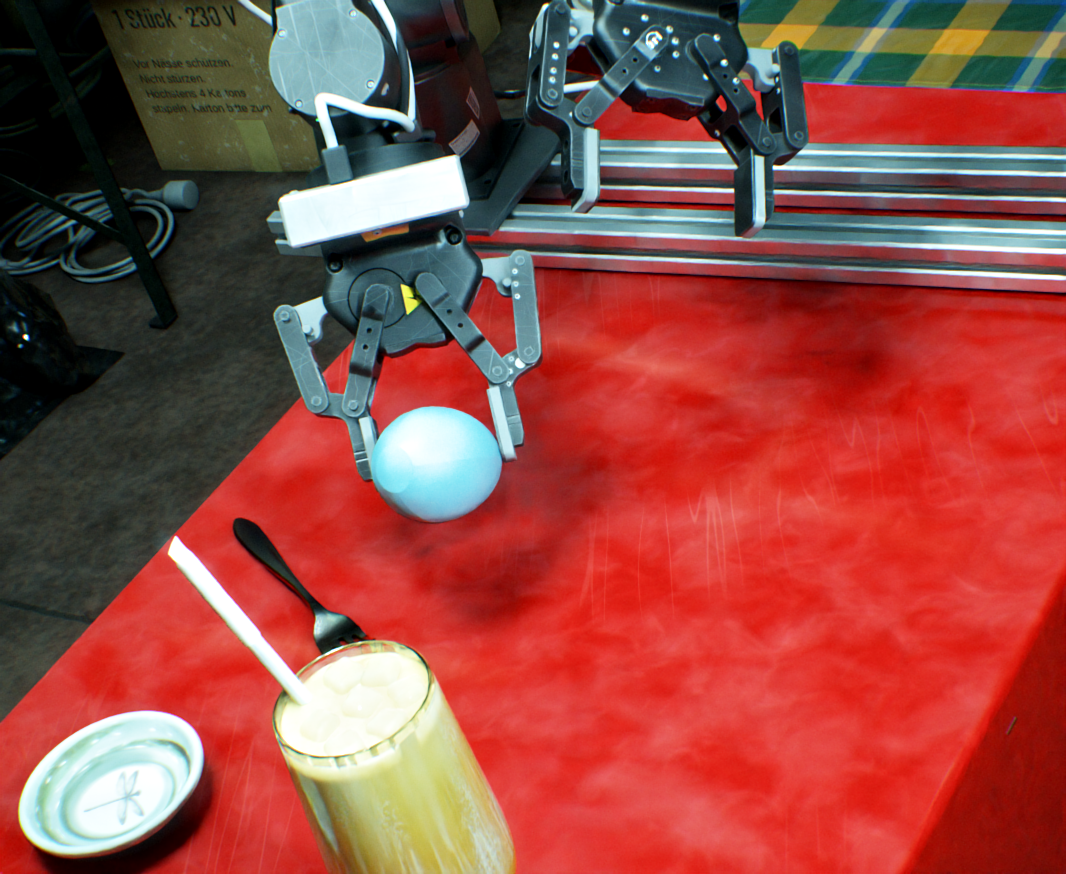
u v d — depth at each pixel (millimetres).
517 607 1180
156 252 3183
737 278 1371
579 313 1387
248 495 1327
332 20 1100
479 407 1335
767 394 1269
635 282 1398
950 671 1058
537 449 1286
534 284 1154
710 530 1187
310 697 885
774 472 1212
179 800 1095
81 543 2681
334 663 897
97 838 1110
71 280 3210
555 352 1360
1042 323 1253
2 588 2651
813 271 1338
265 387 2847
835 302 1323
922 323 1283
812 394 1258
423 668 880
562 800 1059
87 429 2881
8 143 3637
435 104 1430
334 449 1341
